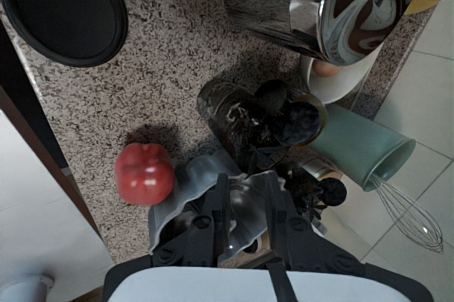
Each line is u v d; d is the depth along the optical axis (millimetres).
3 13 186
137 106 283
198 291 69
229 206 143
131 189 260
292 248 89
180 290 69
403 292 77
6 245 467
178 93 299
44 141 863
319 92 376
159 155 280
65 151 274
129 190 261
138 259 100
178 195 303
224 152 355
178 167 375
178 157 363
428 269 456
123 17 136
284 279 69
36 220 466
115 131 289
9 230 451
